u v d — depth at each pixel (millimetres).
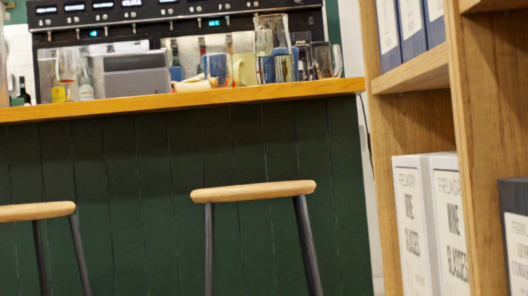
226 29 5757
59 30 5729
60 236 3660
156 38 5758
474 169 1158
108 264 3654
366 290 3643
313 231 3653
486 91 1162
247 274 3649
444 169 1419
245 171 3664
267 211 3658
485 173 1158
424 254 1626
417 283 1712
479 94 1162
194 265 3652
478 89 1162
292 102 3674
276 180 3662
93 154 3671
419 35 1510
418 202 1642
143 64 3773
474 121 1160
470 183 1157
